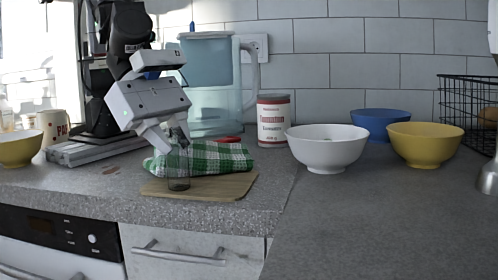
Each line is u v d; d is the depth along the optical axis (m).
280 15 0.995
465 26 0.863
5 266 0.623
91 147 0.717
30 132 0.775
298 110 1.041
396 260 0.319
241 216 0.470
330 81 1.000
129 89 0.495
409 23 0.906
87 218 0.588
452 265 0.295
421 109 0.948
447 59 0.898
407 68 0.935
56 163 0.720
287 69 1.024
